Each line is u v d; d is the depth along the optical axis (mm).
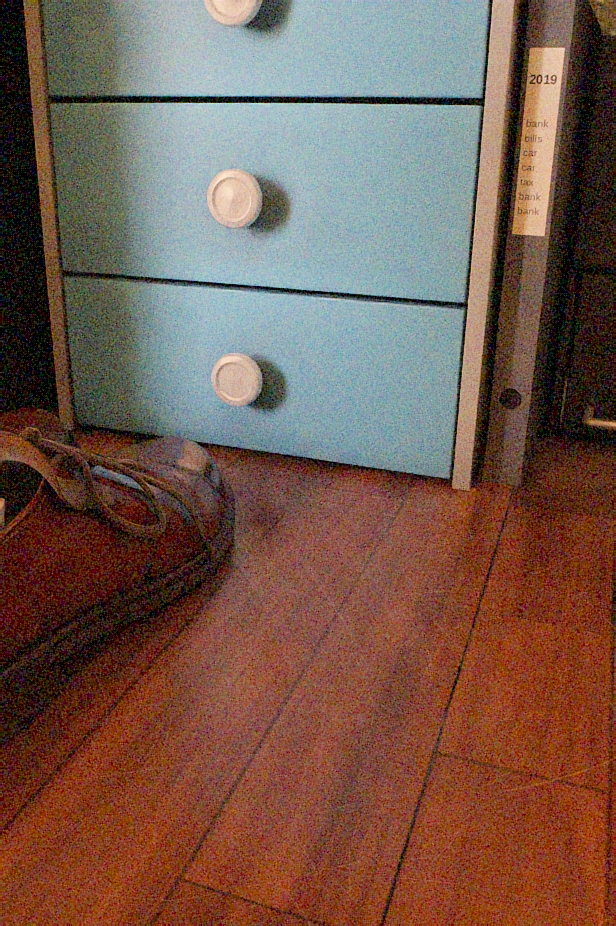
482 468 590
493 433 553
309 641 386
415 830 281
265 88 507
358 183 508
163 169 548
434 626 399
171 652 375
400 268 517
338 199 515
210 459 500
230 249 551
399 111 485
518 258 510
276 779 302
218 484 480
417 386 539
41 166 576
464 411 533
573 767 310
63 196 580
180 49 516
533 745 322
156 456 472
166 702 342
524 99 478
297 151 513
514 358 531
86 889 256
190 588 422
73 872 261
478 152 480
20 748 314
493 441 555
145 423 622
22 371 653
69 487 352
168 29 514
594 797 296
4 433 341
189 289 571
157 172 550
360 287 530
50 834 276
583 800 295
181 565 421
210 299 568
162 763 309
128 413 624
